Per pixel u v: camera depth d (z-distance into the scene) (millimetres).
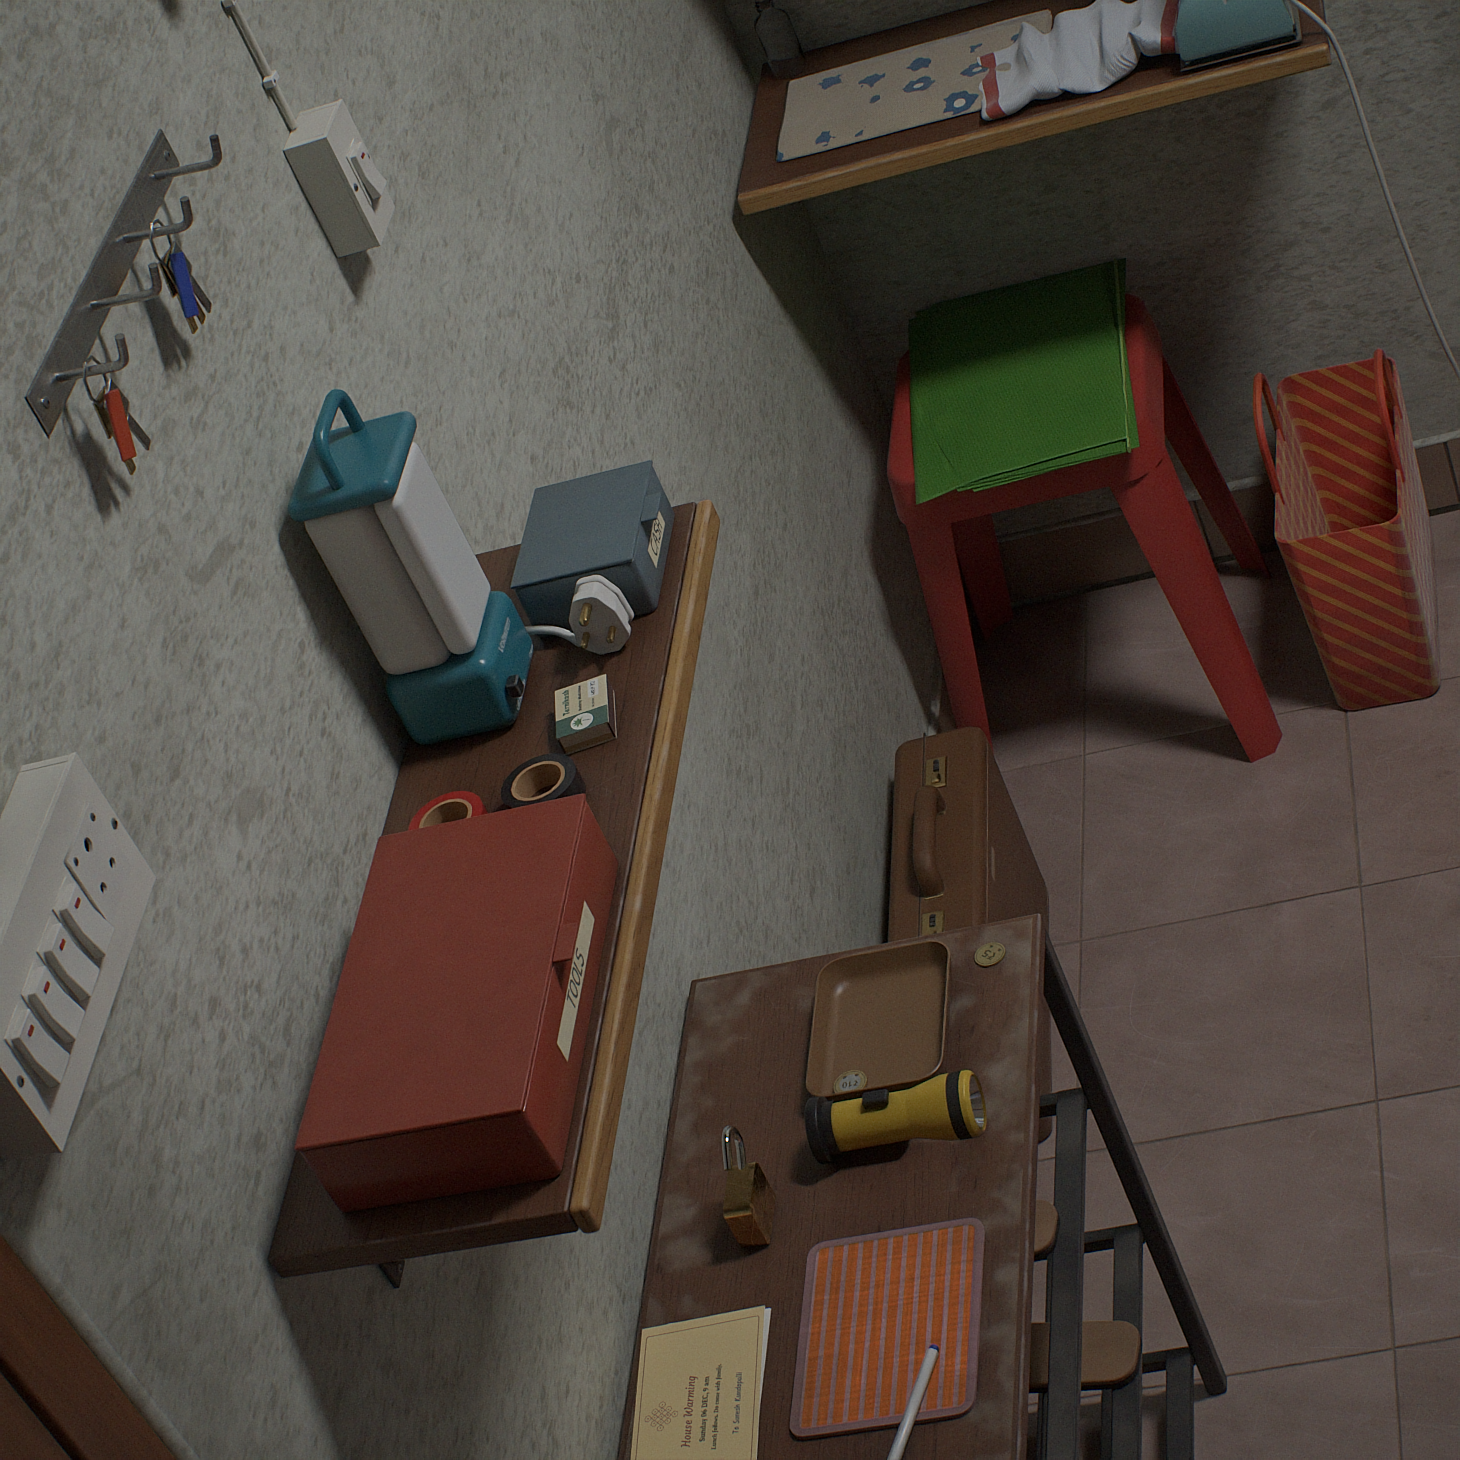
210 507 1843
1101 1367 2481
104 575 1697
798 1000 2415
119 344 1663
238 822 1793
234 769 1803
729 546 2872
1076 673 3622
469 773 1996
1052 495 3218
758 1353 2142
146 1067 1628
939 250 3456
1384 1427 2650
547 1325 2072
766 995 2433
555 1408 2054
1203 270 3438
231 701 1817
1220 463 3610
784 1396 2106
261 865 1810
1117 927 3265
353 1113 1684
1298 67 2931
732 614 2836
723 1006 2441
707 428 2884
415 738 2026
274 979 1795
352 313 2117
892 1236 2180
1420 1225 2809
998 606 3726
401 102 2291
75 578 1665
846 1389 2086
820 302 3406
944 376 3354
